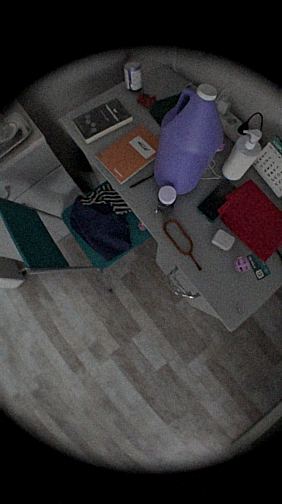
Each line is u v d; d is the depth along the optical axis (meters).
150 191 0.616
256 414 1.176
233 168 0.566
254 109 0.584
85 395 1.197
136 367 1.230
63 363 1.228
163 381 1.217
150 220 0.601
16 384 1.196
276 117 0.538
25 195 0.769
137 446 1.141
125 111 0.644
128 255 1.344
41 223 0.711
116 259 0.884
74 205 0.894
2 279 1.069
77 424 1.162
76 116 0.664
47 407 1.176
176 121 0.378
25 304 1.286
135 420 1.173
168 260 0.781
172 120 0.386
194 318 1.281
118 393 1.202
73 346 1.247
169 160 0.459
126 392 1.203
